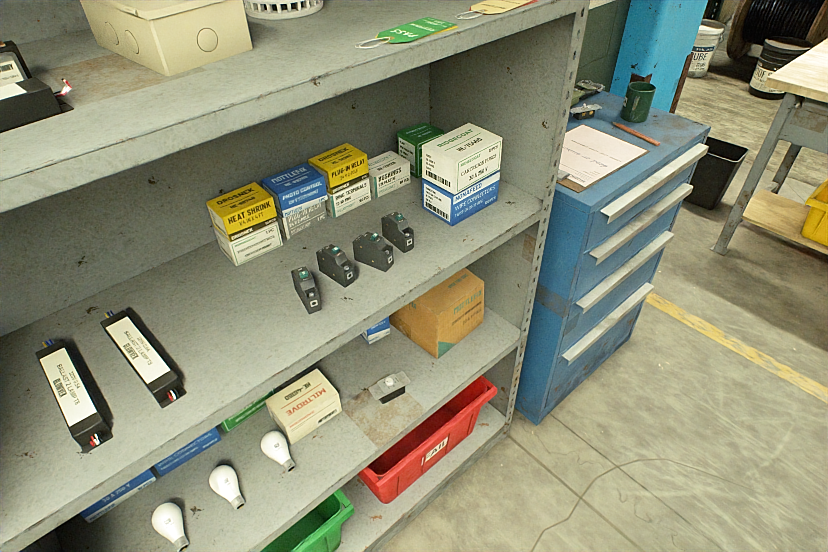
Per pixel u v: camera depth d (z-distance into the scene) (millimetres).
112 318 930
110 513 1154
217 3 658
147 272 1068
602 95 1746
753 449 1818
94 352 911
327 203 1180
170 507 1108
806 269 2506
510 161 1255
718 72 4345
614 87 1986
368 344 1504
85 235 957
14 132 544
